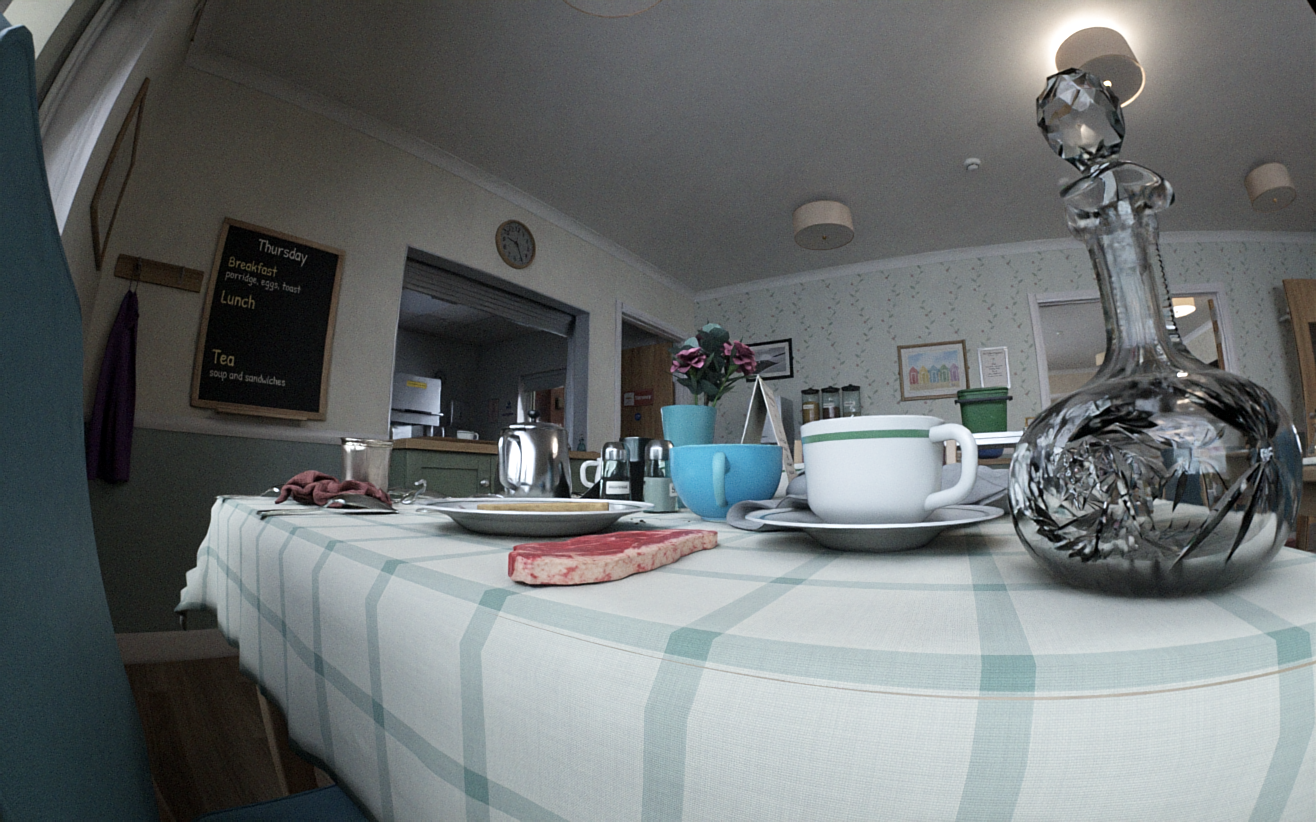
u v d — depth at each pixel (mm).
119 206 1083
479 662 147
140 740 176
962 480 212
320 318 1941
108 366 1110
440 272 2689
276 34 1324
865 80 1856
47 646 70
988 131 2019
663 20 1614
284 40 1374
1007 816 62
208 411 1515
